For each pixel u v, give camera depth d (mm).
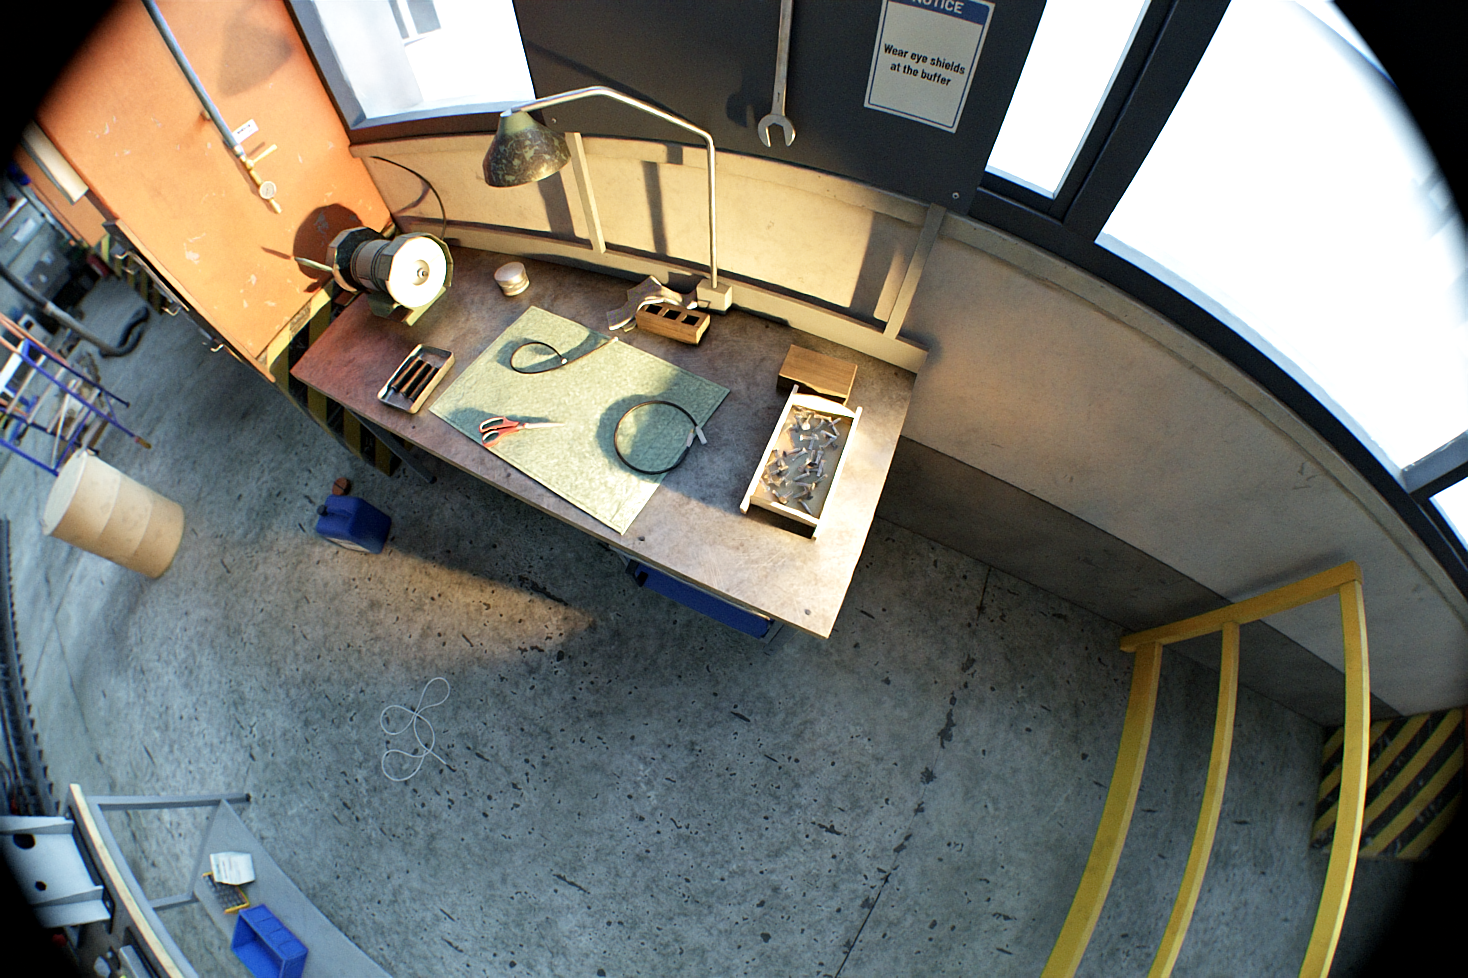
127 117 339
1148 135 388
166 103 413
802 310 1027
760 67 542
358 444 1666
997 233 664
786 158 682
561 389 1008
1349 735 447
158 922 444
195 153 572
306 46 652
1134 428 860
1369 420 554
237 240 835
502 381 1024
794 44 489
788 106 590
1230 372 573
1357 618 532
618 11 504
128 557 1427
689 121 676
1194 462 815
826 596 818
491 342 1087
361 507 1617
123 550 1384
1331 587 644
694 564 844
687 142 719
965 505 1481
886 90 504
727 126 663
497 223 1216
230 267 855
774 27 473
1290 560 794
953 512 1551
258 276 961
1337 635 819
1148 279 573
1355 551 600
